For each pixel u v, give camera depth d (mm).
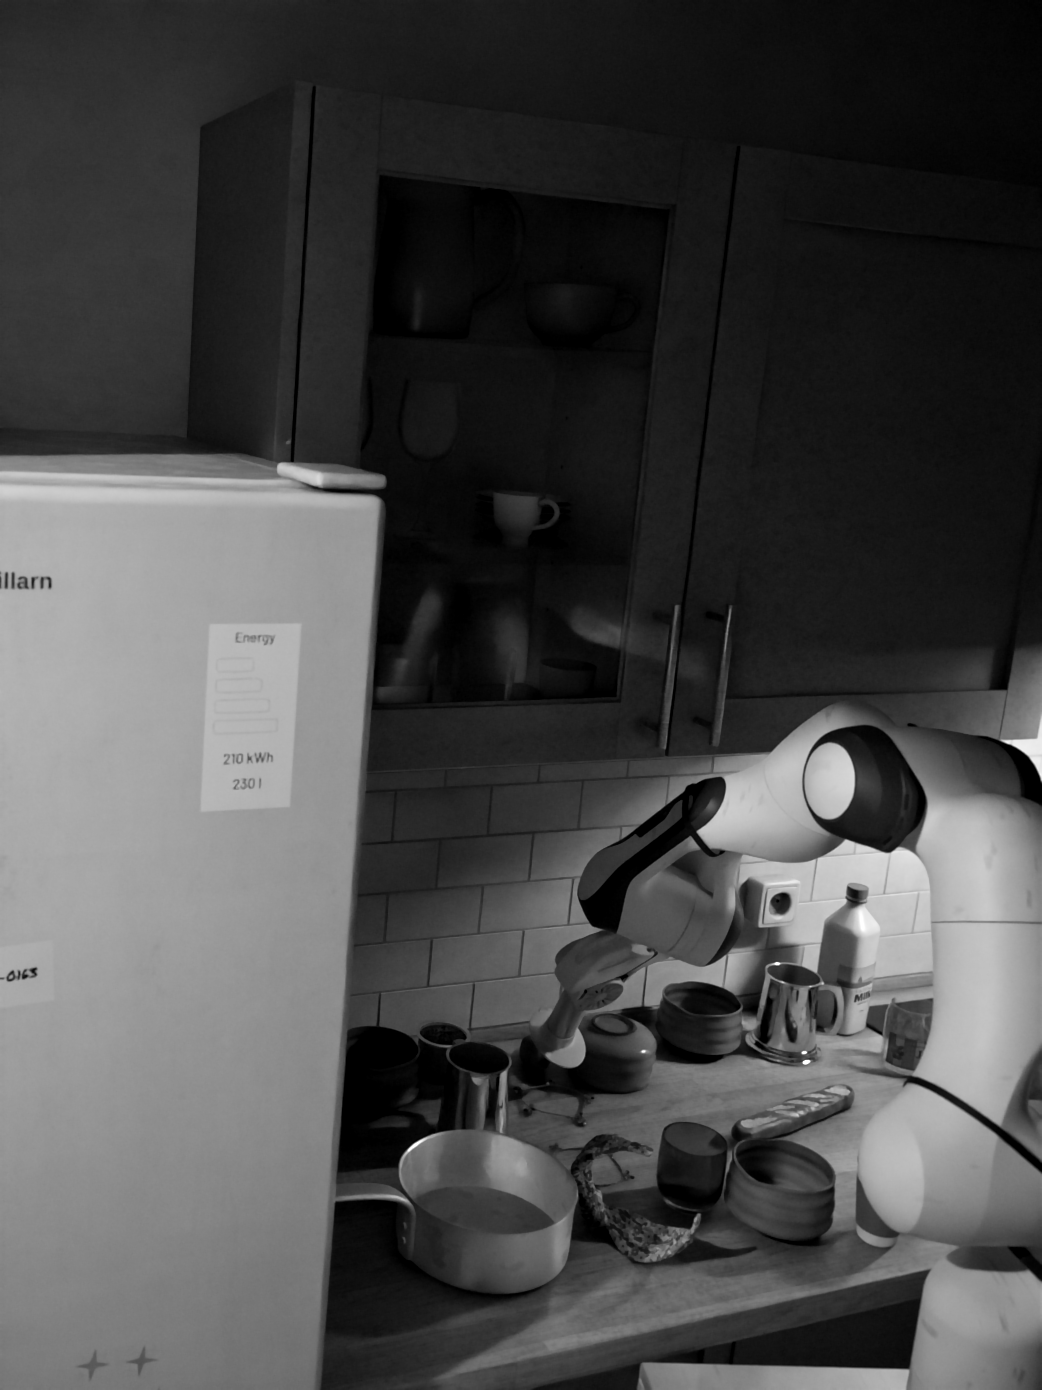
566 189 1447
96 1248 1132
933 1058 1112
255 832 1102
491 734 1557
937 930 1144
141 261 1636
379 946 1944
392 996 1969
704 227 1514
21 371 1614
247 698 1075
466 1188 1656
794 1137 1832
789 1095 1942
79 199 1596
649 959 1720
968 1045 1090
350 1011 1950
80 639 1018
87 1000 1082
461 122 1391
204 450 1422
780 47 1875
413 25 1691
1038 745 2316
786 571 1663
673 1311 1471
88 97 1576
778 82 1885
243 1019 1135
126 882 1072
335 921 1146
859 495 1677
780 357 1595
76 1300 1136
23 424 1628
